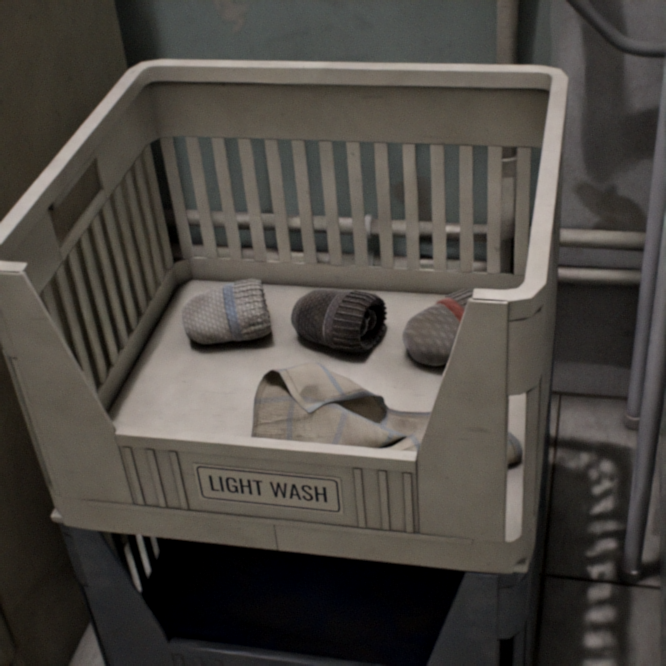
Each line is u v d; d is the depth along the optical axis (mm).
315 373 934
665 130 1127
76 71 1070
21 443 1019
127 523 918
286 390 927
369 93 1030
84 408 843
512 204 1232
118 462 873
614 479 1307
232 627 1081
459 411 769
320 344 1098
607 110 1190
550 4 1133
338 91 1035
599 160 1228
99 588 983
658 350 994
